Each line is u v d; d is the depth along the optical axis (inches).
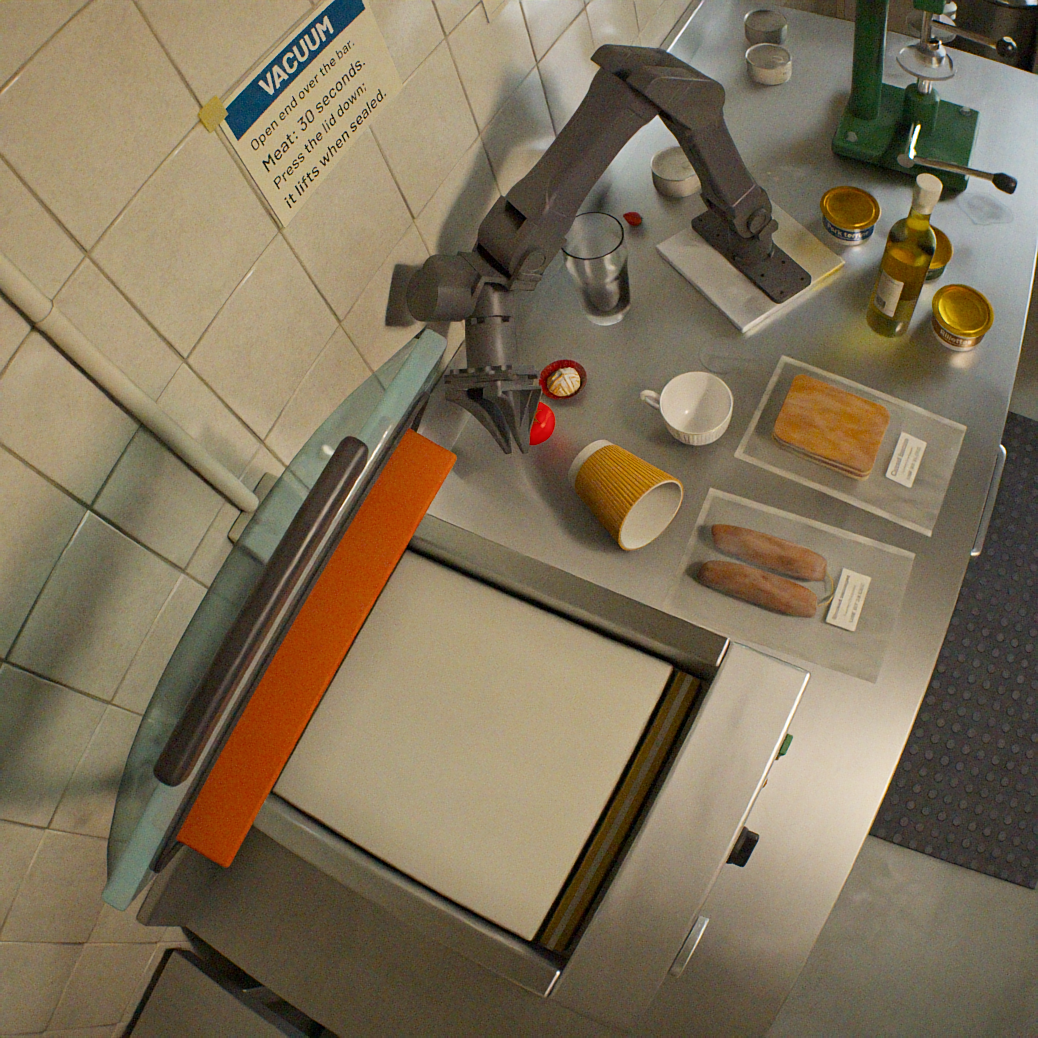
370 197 32.67
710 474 41.27
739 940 31.78
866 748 34.09
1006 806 59.09
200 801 15.92
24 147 18.38
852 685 35.43
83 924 30.54
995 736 61.84
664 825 24.99
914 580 36.72
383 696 30.38
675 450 42.23
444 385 42.53
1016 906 55.33
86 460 24.70
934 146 46.07
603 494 38.48
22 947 27.13
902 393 40.80
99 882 30.98
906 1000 54.44
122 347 24.48
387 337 37.59
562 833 26.97
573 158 32.11
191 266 25.82
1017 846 57.37
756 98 52.14
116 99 20.36
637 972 23.10
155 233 23.89
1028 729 61.27
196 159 24.08
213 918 36.64
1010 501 69.98
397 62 30.47
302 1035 34.29
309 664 17.06
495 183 40.61
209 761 15.33
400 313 37.78
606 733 28.14
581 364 45.58
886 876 59.54
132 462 26.61
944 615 35.68
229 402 29.99
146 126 21.77
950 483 38.23
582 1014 22.84
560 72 41.76
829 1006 55.89
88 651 27.30
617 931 23.81
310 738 30.25
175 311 25.96
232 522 32.52
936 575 36.55
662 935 23.47
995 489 41.59
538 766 28.14
